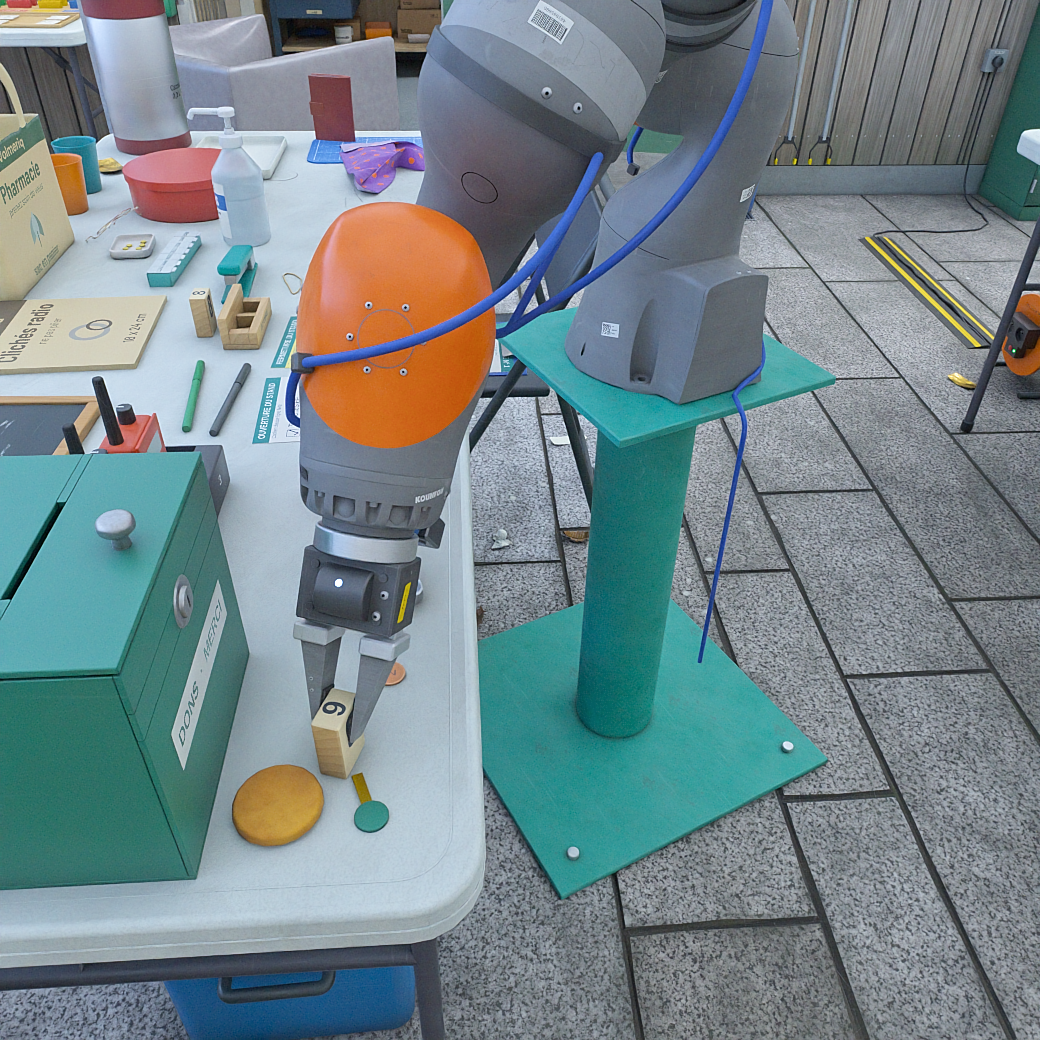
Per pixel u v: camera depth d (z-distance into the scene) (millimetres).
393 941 579
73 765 498
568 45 515
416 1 5750
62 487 576
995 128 3882
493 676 1685
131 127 1783
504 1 516
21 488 575
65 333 1166
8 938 548
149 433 763
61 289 1294
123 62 1711
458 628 758
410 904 565
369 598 592
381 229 531
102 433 991
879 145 3892
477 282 550
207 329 1172
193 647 582
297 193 1646
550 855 1393
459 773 642
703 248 1024
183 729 556
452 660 729
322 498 577
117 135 1810
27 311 1217
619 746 1561
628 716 1542
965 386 2620
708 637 1776
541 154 544
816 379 1134
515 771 1516
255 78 2625
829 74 3702
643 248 1031
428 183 625
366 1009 1153
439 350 543
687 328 1036
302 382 570
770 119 951
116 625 478
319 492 571
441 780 637
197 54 3033
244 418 1021
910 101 3789
